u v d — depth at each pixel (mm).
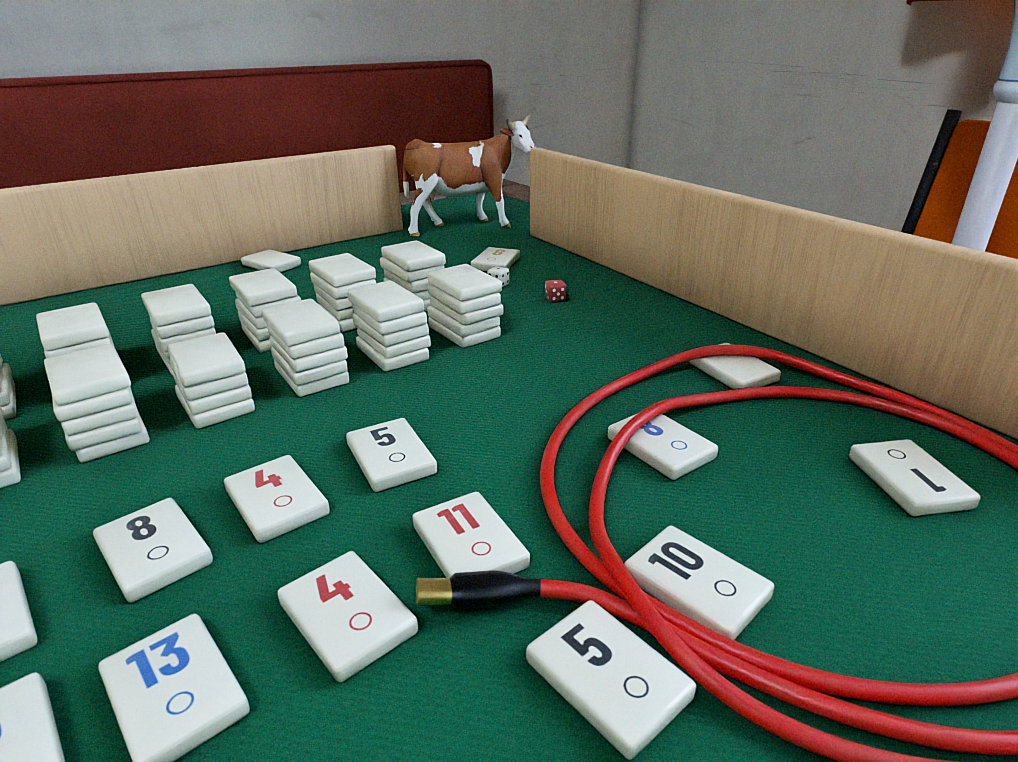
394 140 1094
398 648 188
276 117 974
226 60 966
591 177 470
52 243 431
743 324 387
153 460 273
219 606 203
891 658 184
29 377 340
